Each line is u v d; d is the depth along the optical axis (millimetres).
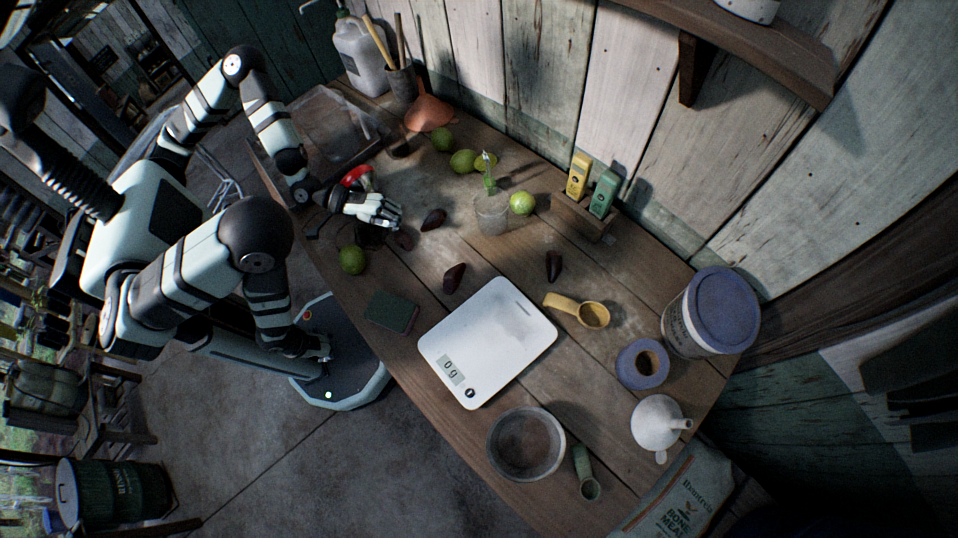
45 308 1065
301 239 742
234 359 740
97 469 743
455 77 810
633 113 480
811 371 427
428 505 1098
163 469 1176
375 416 1292
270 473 1192
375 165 822
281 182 849
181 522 939
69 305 1183
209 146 2539
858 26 119
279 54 906
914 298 182
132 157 1078
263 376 1423
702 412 461
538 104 654
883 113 146
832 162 239
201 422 1325
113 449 1068
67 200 1614
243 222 276
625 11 348
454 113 882
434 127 848
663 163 502
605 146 591
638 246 626
